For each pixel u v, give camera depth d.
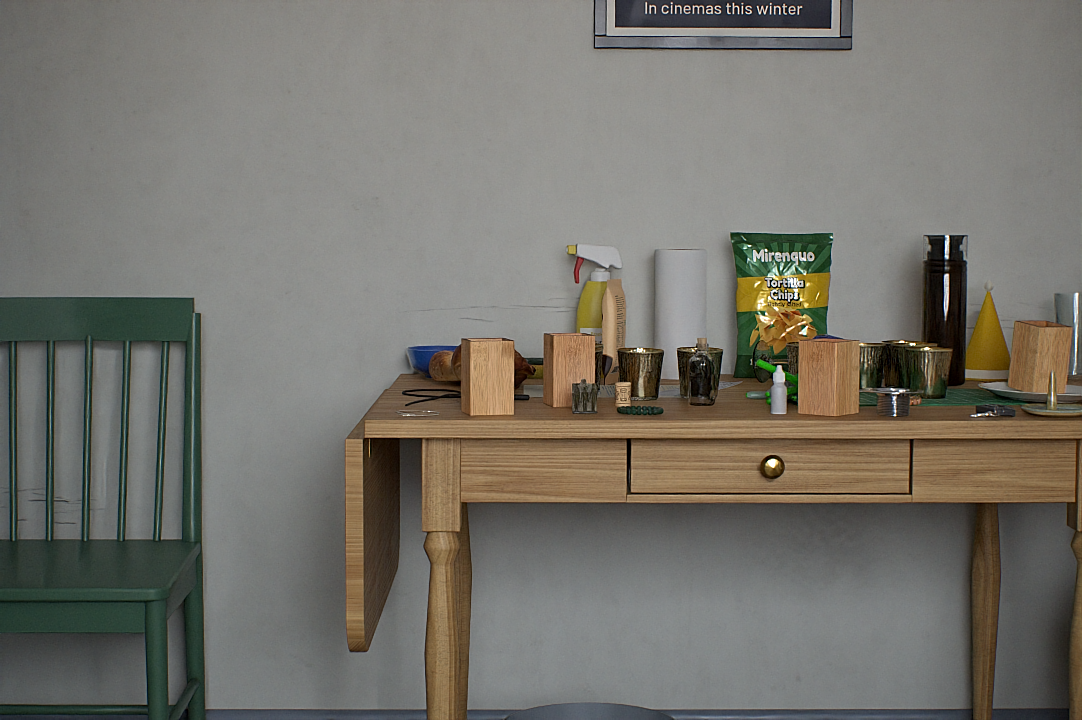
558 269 3.399
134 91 3.366
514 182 3.386
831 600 3.453
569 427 2.635
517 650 3.453
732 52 3.372
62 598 2.877
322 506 3.429
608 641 3.454
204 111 3.370
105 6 3.353
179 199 3.382
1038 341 2.914
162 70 3.363
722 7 3.353
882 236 3.401
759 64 3.374
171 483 3.422
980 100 3.384
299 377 3.410
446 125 3.377
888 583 3.451
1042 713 3.461
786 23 3.357
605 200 3.390
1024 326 2.944
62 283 3.391
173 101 3.368
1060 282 3.411
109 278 3.392
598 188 3.389
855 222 3.398
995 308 3.296
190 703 3.334
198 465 3.295
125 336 3.316
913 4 3.369
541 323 3.407
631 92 3.376
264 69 3.365
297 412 3.415
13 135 3.370
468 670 3.353
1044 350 2.921
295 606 3.443
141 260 3.390
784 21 3.356
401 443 3.421
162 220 3.385
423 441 2.682
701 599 3.450
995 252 3.405
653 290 3.404
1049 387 2.706
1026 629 3.461
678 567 3.445
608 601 3.448
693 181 3.389
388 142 3.378
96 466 3.418
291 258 3.392
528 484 2.704
